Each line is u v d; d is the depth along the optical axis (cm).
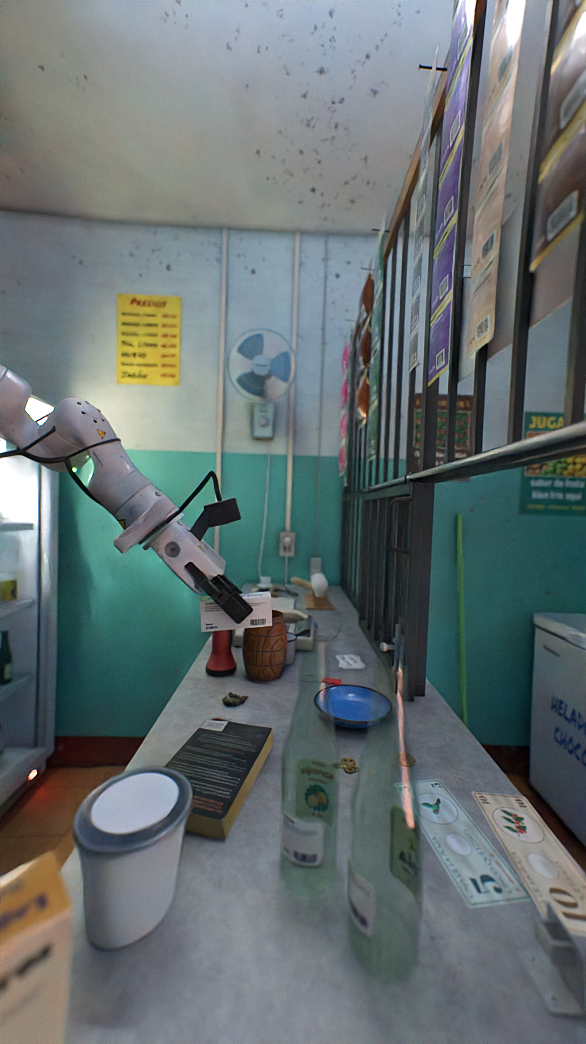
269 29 113.2
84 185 165.6
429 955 32.8
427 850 42.1
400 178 155.7
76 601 189.5
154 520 49.1
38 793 173.5
